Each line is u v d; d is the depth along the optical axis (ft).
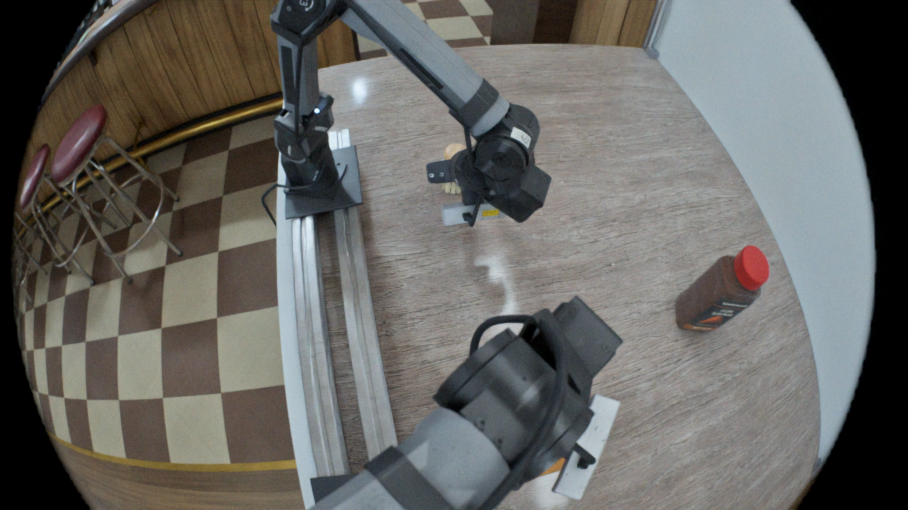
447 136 2.676
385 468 0.531
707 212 2.441
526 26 5.340
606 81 3.053
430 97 2.867
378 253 2.261
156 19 3.803
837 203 1.533
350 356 1.991
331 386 1.822
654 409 1.846
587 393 0.783
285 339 2.031
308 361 1.840
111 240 5.178
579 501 1.642
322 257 2.247
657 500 1.604
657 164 2.623
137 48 4.046
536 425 0.595
